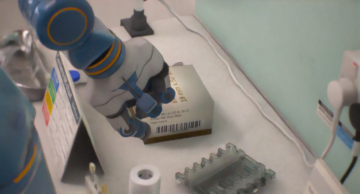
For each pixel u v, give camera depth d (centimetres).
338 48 114.3
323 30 117.1
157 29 156.3
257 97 138.8
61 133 119.8
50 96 127.6
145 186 107.6
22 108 43.6
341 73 109.3
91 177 114.3
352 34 110.2
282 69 131.4
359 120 102.6
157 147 126.0
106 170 120.9
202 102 125.6
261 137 129.5
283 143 128.5
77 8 84.8
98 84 94.6
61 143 119.3
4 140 41.3
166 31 155.9
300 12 122.4
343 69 108.6
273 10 130.4
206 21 157.2
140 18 153.0
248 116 134.1
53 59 145.6
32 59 142.5
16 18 255.2
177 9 172.3
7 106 42.6
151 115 100.3
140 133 102.8
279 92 134.0
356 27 109.0
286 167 123.6
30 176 44.0
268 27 133.2
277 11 129.2
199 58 148.4
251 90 140.5
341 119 117.2
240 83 142.2
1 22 253.9
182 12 169.9
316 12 118.0
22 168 42.1
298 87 127.5
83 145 125.5
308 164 122.2
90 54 89.6
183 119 125.9
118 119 99.2
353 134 114.9
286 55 129.2
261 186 119.6
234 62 150.0
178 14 172.3
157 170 110.0
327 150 113.8
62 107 120.7
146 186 107.6
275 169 123.1
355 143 106.1
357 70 105.4
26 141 43.0
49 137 125.7
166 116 124.5
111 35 90.5
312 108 124.6
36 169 44.7
